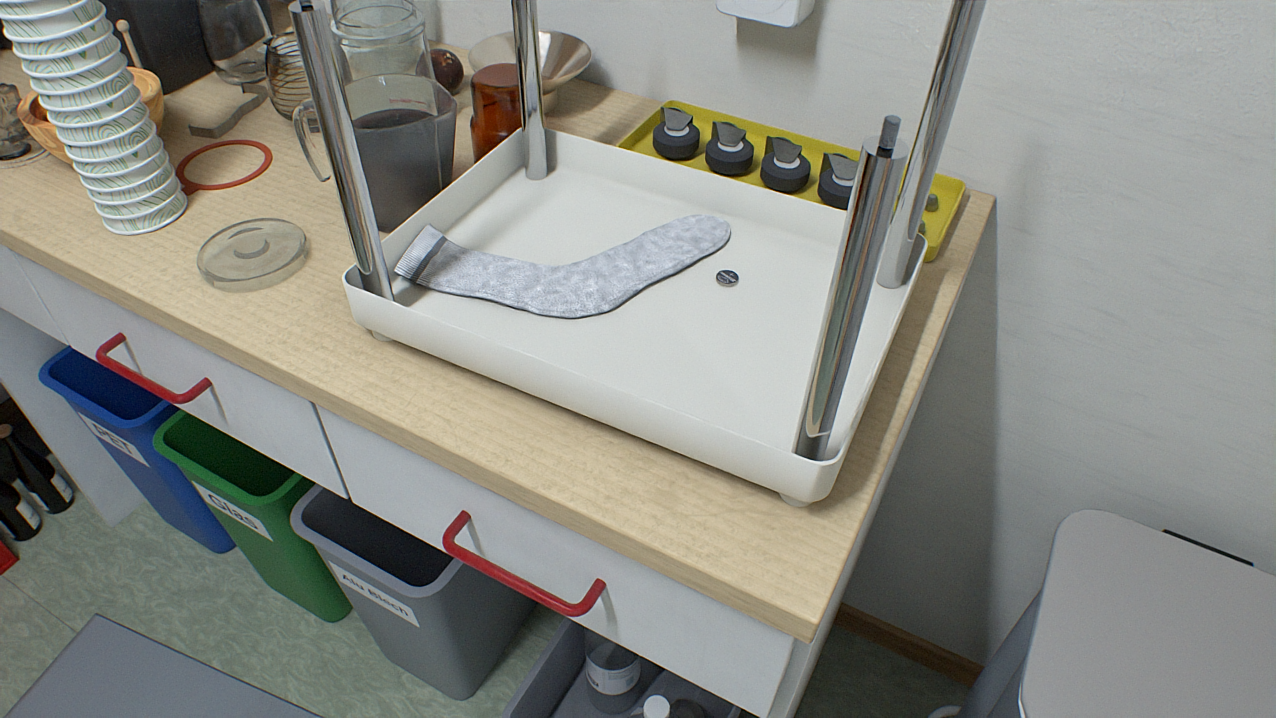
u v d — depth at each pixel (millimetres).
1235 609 857
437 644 1180
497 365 603
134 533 1576
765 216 751
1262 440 868
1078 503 1048
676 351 644
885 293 699
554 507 572
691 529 550
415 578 1449
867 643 1449
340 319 691
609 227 759
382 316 632
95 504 1527
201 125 920
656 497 568
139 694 1351
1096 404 945
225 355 690
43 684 1355
